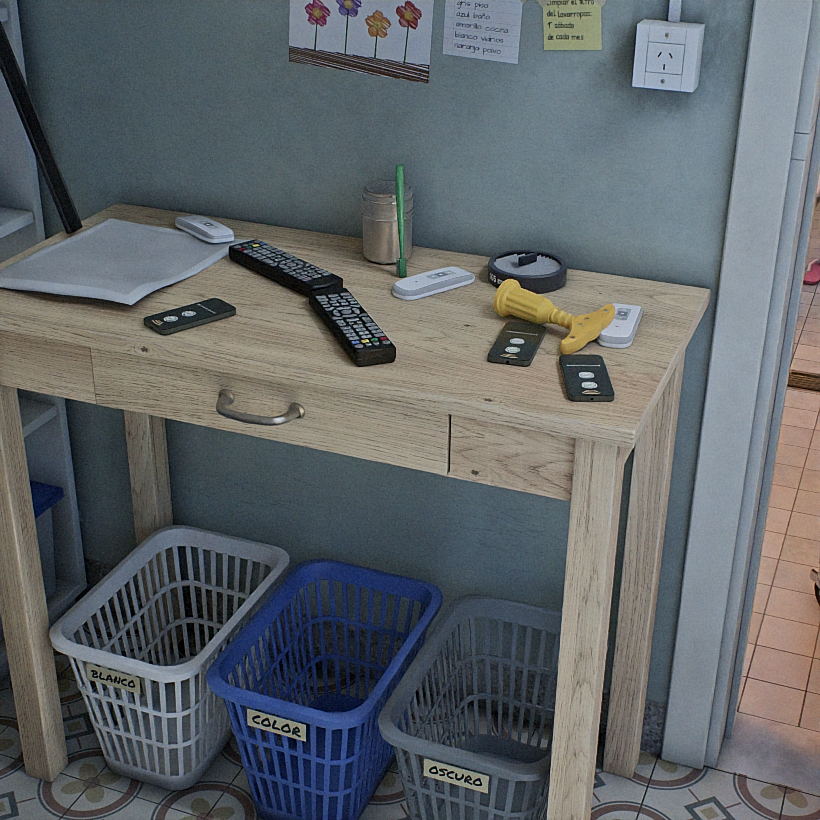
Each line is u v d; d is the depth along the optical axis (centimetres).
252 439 216.3
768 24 158.2
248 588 219.3
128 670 188.6
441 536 210.2
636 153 172.4
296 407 157.6
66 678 227.4
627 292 173.9
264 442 215.6
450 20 174.2
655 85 164.0
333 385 150.8
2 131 203.3
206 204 200.5
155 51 192.7
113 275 177.3
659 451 180.7
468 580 211.8
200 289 173.4
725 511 187.6
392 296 171.8
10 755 210.1
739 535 190.0
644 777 207.0
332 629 215.3
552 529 201.8
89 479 233.8
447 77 177.7
